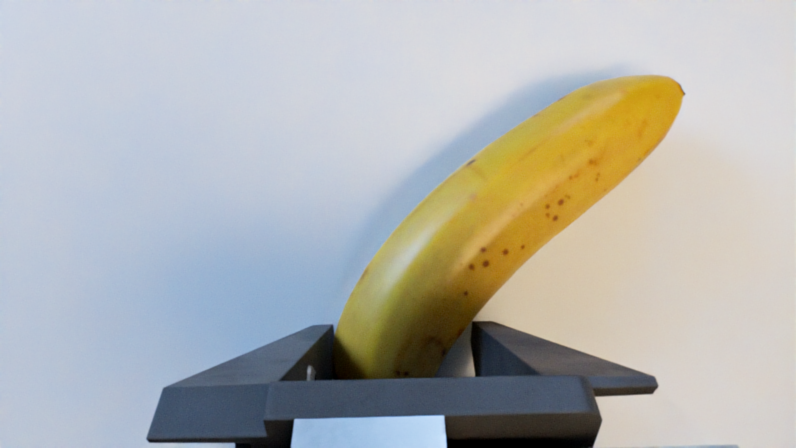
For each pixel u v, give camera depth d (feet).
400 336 0.564
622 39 0.708
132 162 0.713
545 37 0.711
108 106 0.722
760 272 0.672
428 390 0.312
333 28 0.722
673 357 0.666
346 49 0.719
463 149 0.700
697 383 0.662
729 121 0.692
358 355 0.571
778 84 0.695
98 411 0.683
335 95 0.713
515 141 0.591
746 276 0.672
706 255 0.676
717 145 0.690
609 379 0.336
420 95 0.709
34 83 0.729
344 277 0.689
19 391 0.689
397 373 0.569
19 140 0.722
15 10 0.740
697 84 0.698
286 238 0.696
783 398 0.656
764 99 0.693
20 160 0.719
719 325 0.668
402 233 0.593
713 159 0.688
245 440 0.311
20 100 0.727
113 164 0.714
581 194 0.583
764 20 0.704
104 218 0.707
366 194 0.699
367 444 0.289
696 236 0.679
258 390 0.330
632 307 0.673
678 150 0.691
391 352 0.565
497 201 0.567
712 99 0.696
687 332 0.668
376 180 0.700
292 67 0.719
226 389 0.331
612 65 0.705
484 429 0.310
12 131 0.723
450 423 0.305
